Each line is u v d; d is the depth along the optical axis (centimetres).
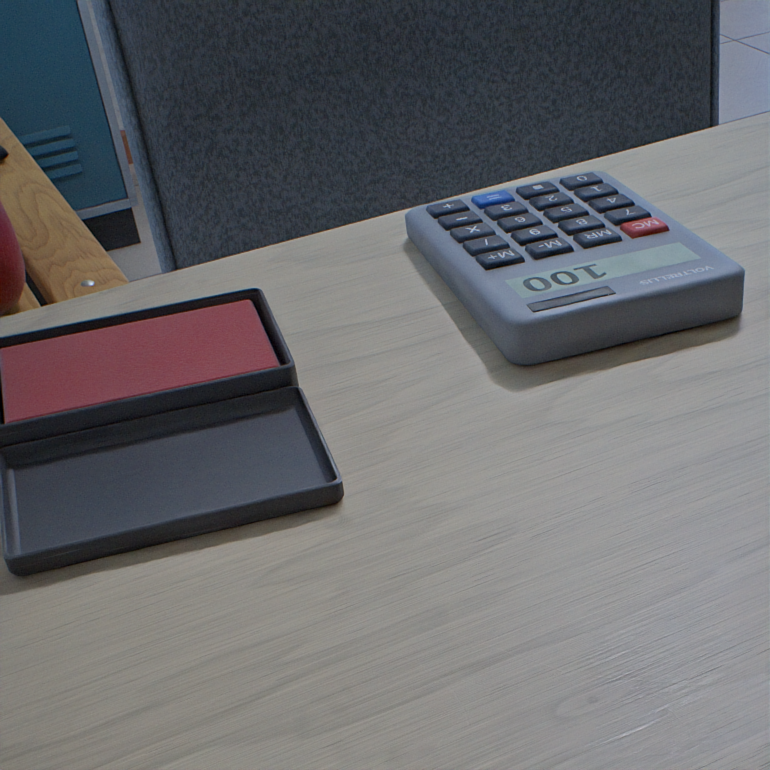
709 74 94.1
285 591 39.6
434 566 40.1
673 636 36.9
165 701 36.1
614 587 38.8
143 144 83.5
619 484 42.8
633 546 40.2
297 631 38.1
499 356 49.8
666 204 59.6
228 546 41.5
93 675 37.1
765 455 43.6
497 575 39.5
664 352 49.3
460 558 40.3
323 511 42.7
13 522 42.6
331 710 35.5
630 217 54.4
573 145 92.5
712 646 36.5
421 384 48.5
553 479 43.3
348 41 83.5
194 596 39.6
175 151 83.9
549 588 38.9
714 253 51.2
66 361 48.6
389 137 87.9
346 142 86.9
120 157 230.0
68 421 45.5
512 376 48.6
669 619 37.5
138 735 35.2
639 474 43.2
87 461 45.3
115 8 78.8
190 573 40.5
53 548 40.5
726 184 61.0
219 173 85.3
